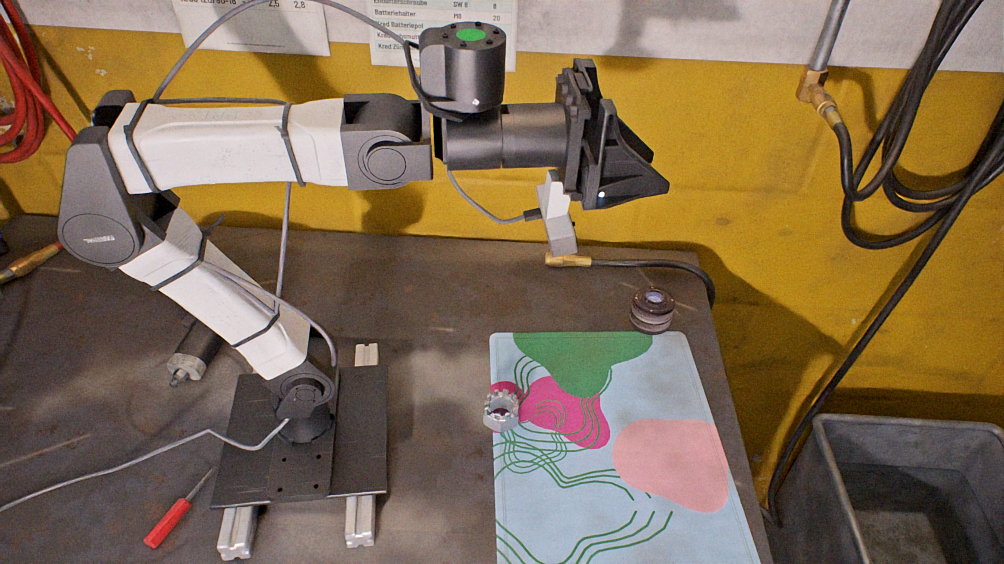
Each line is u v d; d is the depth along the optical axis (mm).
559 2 941
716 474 870
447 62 543
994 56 964
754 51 973
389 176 584
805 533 1333
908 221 1154
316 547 784
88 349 994
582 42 976
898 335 1331
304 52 1001
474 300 1094
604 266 1153
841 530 1193
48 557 768
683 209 1159
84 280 1101
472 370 986
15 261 1089
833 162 1086
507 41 976
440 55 541
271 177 589
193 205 1203
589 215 1176
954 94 1003
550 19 956
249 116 572
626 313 1083
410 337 1030
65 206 561
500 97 571
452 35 549
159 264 627
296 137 564
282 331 722
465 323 1055
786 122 1044
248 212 1207
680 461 882
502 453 883
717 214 1162
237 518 781
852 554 1152
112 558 769
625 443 900
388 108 589
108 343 1004
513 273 1145
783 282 1256
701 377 989
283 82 1039
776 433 1555
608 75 1007
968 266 1211
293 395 754
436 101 559
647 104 1034
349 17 968
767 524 1526
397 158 573
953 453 1368
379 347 1013
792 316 1311
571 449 890
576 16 952
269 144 568
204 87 1051
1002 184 1099
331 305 1076
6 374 957
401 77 1024
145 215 607
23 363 972
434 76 552
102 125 583
